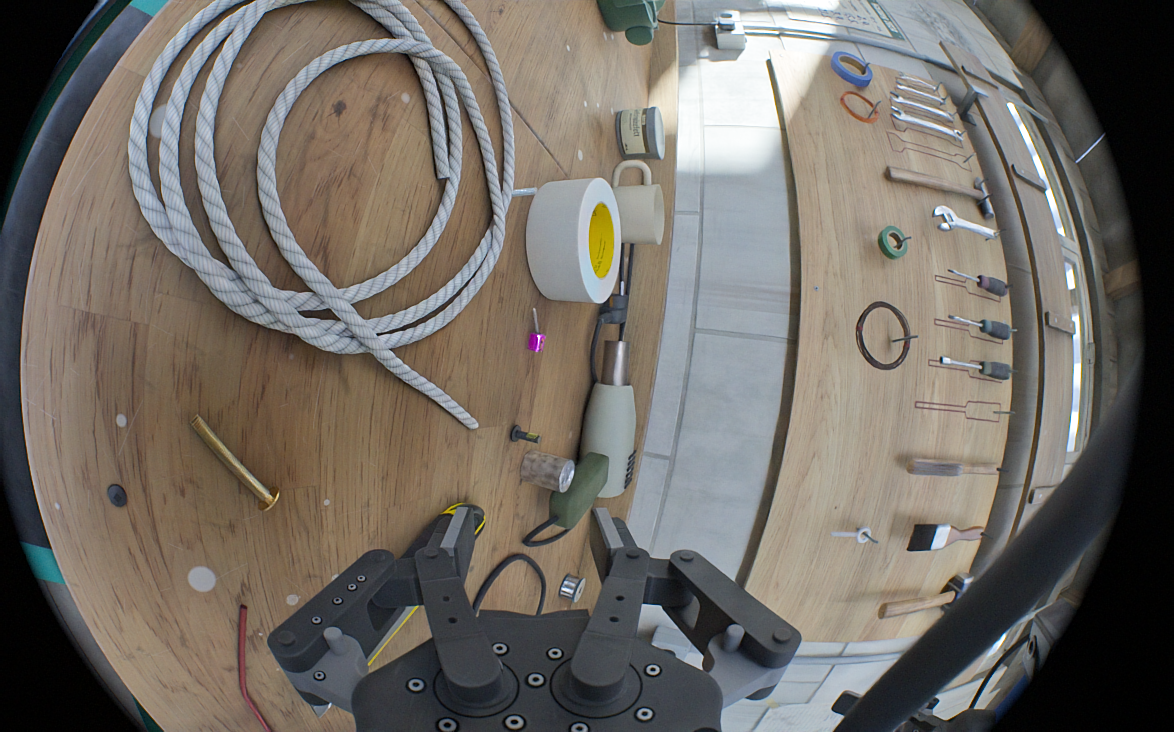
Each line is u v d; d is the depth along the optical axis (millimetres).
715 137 654
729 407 582
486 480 282
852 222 496
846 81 500
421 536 206
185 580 62
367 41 113
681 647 474
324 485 144
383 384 180
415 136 170
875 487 420
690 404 611
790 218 572
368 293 156
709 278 627
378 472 178
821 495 463
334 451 151
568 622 73
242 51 65
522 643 65
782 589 453
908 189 439
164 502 64
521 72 247
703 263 635
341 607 64
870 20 459
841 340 489
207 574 74
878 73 457
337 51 102
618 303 482
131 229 51
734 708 424
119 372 52
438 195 198
